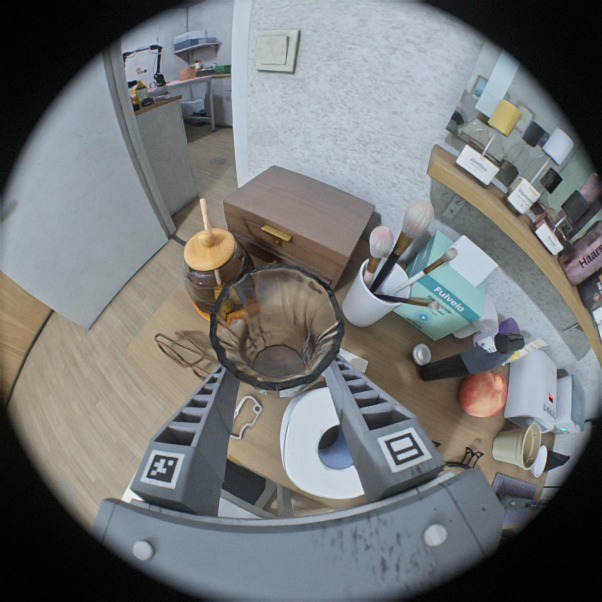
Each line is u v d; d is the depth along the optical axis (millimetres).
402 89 173
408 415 64
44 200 354
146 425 737
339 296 347
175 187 1255
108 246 823
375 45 132
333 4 88
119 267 962
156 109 711
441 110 168
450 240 292
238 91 272
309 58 183
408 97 178
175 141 996
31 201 291
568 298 128
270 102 276
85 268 728
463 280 252
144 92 652
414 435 54
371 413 70
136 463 621
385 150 264
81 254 672
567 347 235
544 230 131
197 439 58
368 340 316
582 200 71
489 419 264
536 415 197
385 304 240
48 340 747
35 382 575
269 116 302
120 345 893
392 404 72
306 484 143
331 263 278
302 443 163
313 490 141
